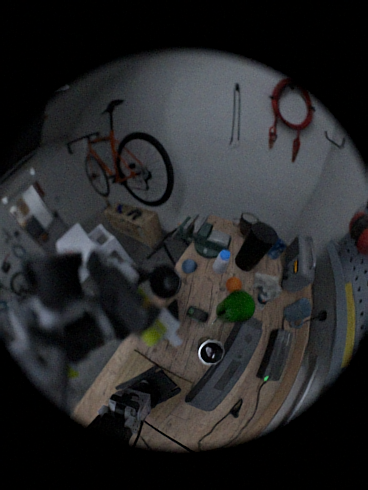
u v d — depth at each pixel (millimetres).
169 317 171
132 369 241
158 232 1737
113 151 696
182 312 376
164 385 205
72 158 1305
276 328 291
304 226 494
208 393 157
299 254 323
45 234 2159
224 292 409
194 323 350
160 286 268
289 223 679
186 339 318
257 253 342
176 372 247
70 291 73
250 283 418
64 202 1633
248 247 361
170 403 163
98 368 688
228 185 781
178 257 1588
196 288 428
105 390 167
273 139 361
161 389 195
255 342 234
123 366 244
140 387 164
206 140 588
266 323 313
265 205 720
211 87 245
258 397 132
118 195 1684
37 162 647
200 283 439
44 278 52
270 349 231
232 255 506
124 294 93
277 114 205
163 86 294
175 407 155
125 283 110
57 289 61
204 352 208
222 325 337
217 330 328
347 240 137
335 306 137
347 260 129
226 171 704
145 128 655
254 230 383
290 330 269
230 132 471
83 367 639
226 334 316
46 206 2712
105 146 954
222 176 751
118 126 682
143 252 1677
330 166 185
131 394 128
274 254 447
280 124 260
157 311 98
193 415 128
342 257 155
